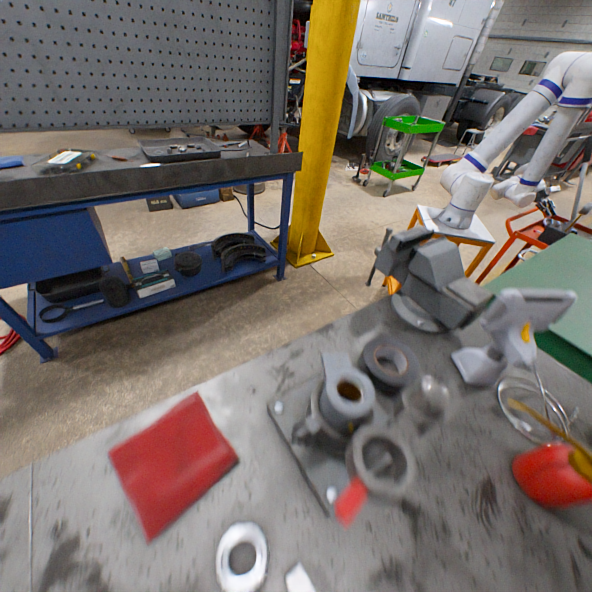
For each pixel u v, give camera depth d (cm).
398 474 28.6
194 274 187.6
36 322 152.1
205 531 42.3
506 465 53.5
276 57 121.7
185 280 188.9
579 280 103.9
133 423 52.6
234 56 116.3
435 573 41.3
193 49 107.7
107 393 146.1
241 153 177.8
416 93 494.6
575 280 103.6
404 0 363.8
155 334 176.7
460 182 155.5
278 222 300.0
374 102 410.8
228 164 139.9
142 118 112.8
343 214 329.6
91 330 174.3
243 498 45.7
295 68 392.7
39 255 126.4
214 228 278.2
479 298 66.5
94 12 88.6
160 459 48.2
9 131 94.0
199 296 205.6
